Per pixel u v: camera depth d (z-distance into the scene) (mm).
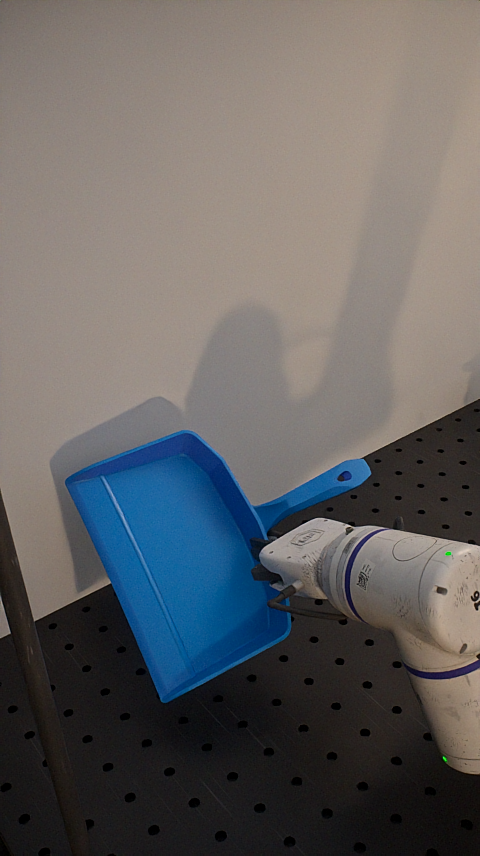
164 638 1005
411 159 1271
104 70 935
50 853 879
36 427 1059
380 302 1352
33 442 1065
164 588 1032
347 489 1059
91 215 993
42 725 669
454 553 758
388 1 1132
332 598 878
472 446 1487
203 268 1119
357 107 1170
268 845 872
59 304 1012
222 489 1093
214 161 1065
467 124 1315
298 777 939
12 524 1093
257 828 889
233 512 1091
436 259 1394
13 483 1070
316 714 1011
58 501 1123
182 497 1086
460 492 1373
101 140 964
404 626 783
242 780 940
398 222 1306
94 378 1082
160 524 1063
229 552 1076
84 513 1039
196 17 976
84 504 1042
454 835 869
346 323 1323
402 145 1249
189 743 987
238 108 1057
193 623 1026
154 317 1102
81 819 739
